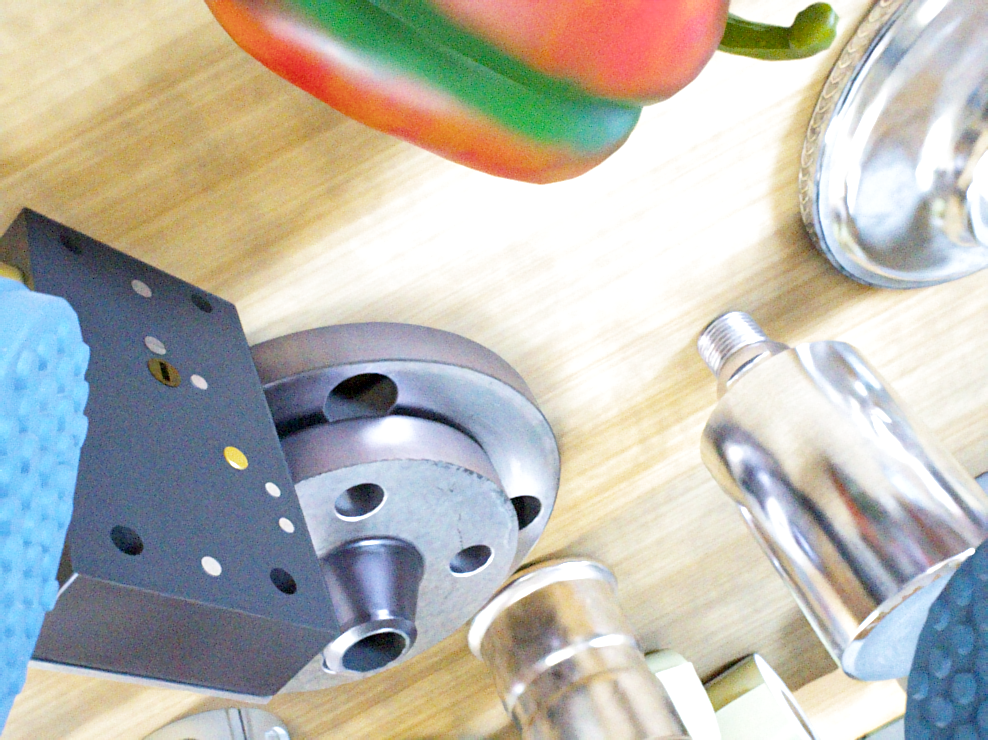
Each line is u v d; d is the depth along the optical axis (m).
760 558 0.476
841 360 0.309
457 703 0.465
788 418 0.299
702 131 0.295
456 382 0.303
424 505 0.304
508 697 0.400
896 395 0.307
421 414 0.307
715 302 0.346
